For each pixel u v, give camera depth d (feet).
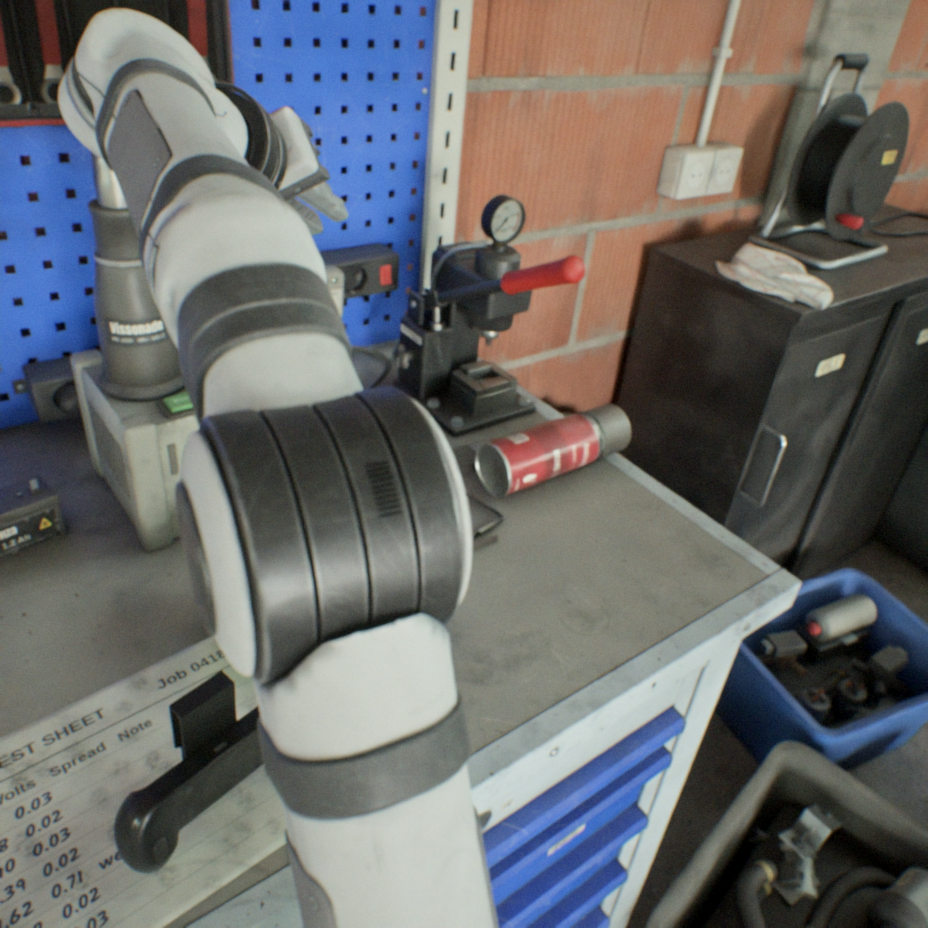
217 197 0.768
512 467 2.933
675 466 5.442
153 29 1.227
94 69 1.139
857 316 5.052
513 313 3.268
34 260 2.872
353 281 3.598
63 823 1.832
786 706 5.125
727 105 4.984
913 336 5.605
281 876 1.780
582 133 4.363
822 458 5.897
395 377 3.774
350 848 0.637
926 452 7.163
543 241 4.603
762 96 5.149
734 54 4.794
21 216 2.777
